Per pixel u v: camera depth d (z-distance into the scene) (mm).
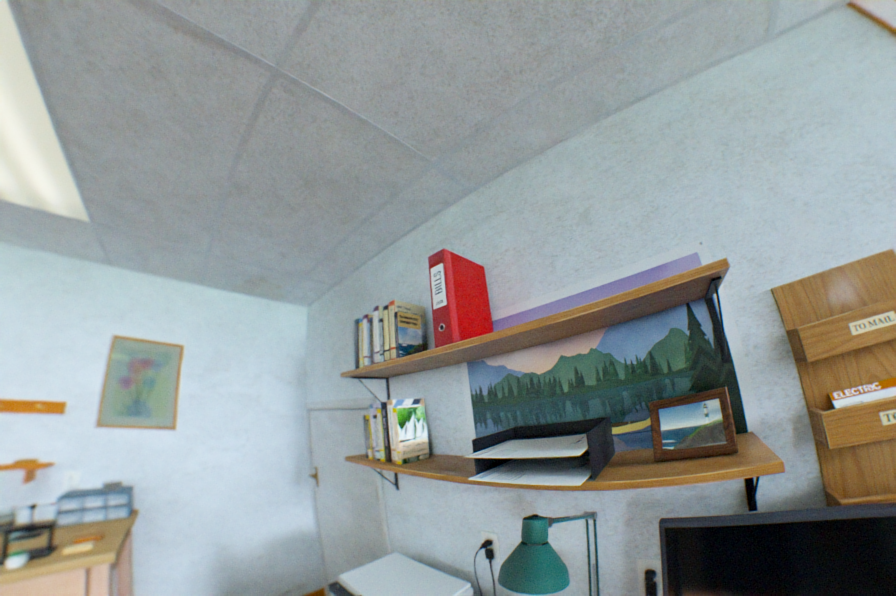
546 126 880
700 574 333
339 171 964
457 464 824
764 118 509
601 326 725
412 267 1350
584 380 755
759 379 472
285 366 1907
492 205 1102
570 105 796
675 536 390
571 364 790
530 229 969
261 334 1831
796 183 457
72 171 562
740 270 539
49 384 757
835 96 387
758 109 520
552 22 541
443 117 817
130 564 733
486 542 791
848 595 186
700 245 612
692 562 351
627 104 779
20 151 430
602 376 725
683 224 648
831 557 217
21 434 620
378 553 1152
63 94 375
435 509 987
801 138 447
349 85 657
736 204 558
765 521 300
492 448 696
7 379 626
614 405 686
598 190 828
